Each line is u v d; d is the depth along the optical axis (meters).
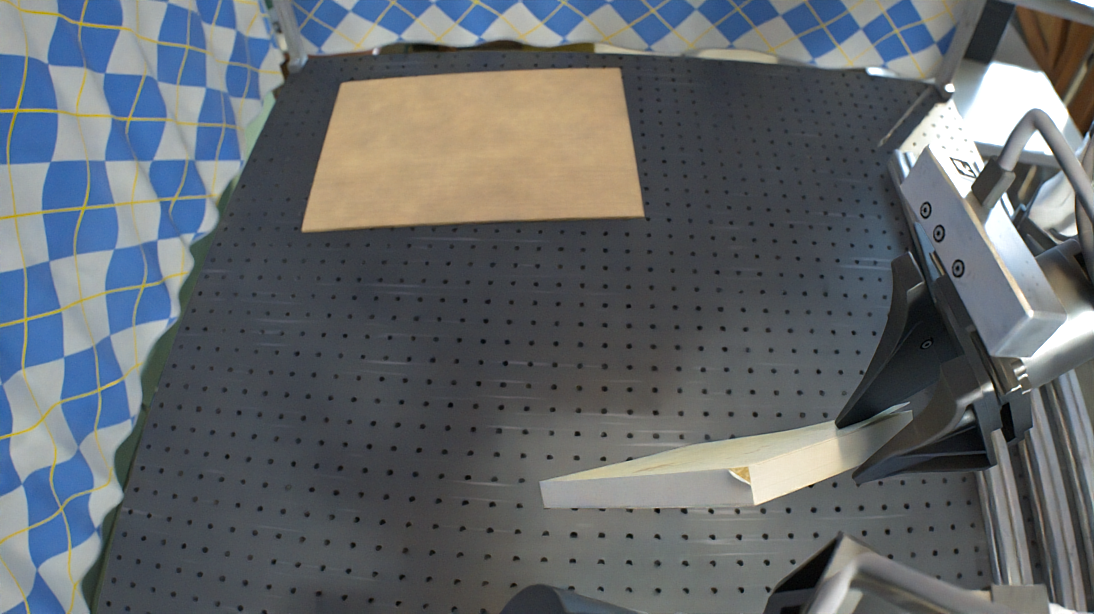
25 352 0.508
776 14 0.940
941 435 0.275
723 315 0.735
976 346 0.255
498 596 0.576
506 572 0.589
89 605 0.725
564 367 0.705
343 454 0.655
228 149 0.849
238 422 0.675
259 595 0.574
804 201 0.827
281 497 0.629
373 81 0.976
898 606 0.166
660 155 0.875
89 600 0.718
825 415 0.670
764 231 0.800
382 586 0.581
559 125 0.905
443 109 0.931
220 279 0.781
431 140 0.895
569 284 0.763
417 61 1.007
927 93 0.961
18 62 0.445
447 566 0.592
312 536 0.607
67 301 0.562
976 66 1.912
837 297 0.745
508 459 0.650
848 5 0.888
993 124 1.743
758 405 0.674
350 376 0.704
